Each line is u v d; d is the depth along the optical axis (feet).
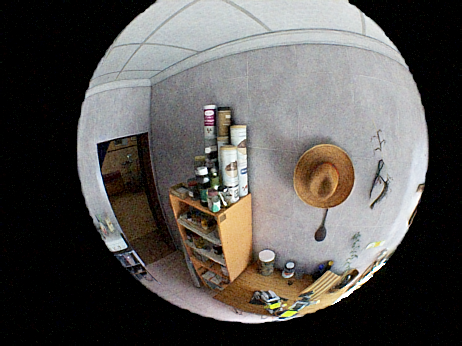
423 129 1.420
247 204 3.775
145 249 6.153
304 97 2.950
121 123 4.587
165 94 5.052
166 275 4.710
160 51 2.958
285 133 3.269
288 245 3.665
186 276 5.153
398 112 1.963
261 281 3.415
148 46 2.398
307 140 3.075
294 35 2.593
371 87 2.221
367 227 2.576
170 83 4.835
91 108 2.856
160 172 6.017
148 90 5.492
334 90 2.635
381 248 2.237
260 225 3.969
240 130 3.411
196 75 4.175
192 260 4.192
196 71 4.155
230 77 3.653
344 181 2.731
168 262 5.818
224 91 3.799
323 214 3.116
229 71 3.638
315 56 2.651
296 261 3.626
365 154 2.529
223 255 3.400
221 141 3.630
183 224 3.685
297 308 1.374
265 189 3.710
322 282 2.603
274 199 3.641
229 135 3.683
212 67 3.861
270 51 3.069
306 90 2.903
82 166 2.462
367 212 2.582
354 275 2.429
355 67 2.296
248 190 3.945
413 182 1.797
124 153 13.975
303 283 3.087
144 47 2.353
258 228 4.020
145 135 5.939
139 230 7.764
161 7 1.029
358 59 2.206
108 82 3.315
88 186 2.758
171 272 5.101
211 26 2.320
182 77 4.483
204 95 4.127
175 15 1.534
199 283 4.869
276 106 3.259
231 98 3.737
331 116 2.765
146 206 11.106
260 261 3.776
